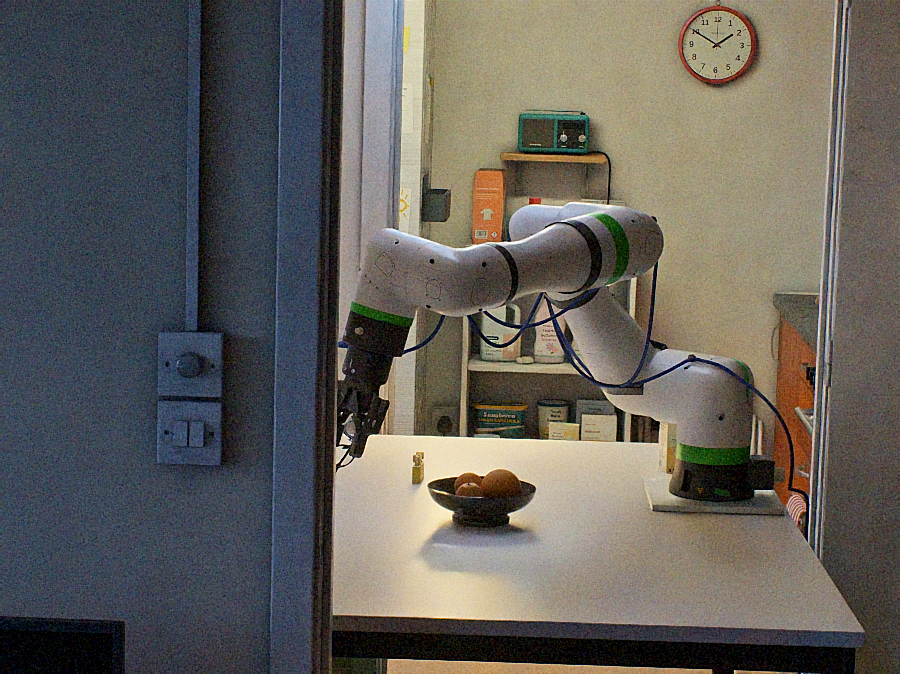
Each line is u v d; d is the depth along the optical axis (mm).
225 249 2817
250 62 2782
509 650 3066
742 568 3386
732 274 7048
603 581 3277
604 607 3124
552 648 3065
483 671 5816
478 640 3055
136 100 2796
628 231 3537
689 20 6905
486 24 6977
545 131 6907
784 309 6705
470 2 6970
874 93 4333
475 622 3042
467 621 3042
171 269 2824
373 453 4252
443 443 4380
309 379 2820
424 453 4266
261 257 2816
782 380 6915
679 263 7051
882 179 4352
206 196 2809
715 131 6987
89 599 2891
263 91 2787
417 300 3314
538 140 6912
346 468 4094
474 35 6984
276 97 2787
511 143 7025
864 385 4412
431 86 6804
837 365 4417
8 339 2848
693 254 7045
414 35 6353
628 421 6849
